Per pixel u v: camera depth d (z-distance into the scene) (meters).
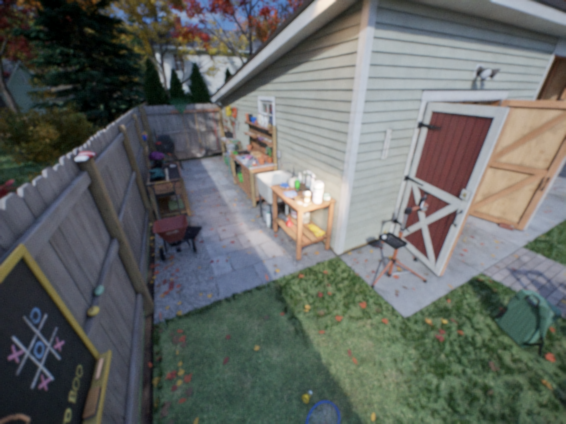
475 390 1.817
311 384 1.910
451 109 2.537
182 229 3.130
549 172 3.427
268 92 4.299
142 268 2.741
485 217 4.222
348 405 1.777
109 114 12.842
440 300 2.639
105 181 2.268
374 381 1.922
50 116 5.366
